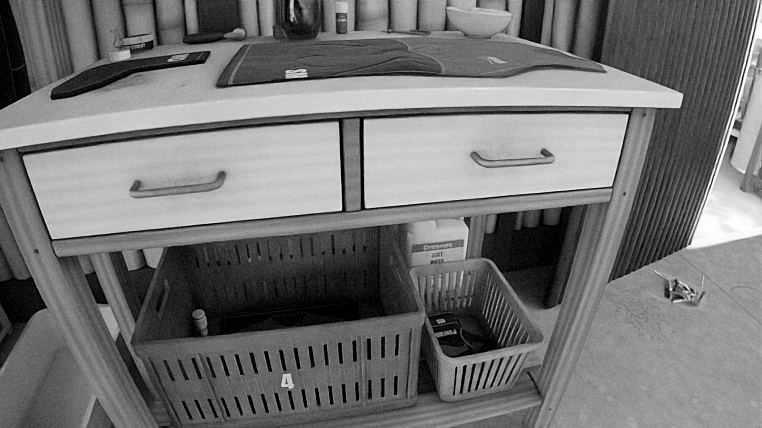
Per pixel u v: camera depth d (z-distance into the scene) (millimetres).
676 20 984
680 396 995
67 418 892
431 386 894
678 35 1017
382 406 819
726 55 1164
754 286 1390
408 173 520
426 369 935
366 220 539
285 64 542
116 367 593
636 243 1394
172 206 473
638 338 1197
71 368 1033
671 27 994
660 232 1438
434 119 494
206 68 571
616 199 618
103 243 473
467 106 494
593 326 1252
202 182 468
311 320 1014
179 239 495
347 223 536
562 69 599
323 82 468
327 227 532
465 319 1070
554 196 587
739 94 1303
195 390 705
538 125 527
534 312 1315
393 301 949
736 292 1365
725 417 918
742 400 956
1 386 815
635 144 576
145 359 649
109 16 853
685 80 1113
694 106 1198
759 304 1298
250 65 539
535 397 861
